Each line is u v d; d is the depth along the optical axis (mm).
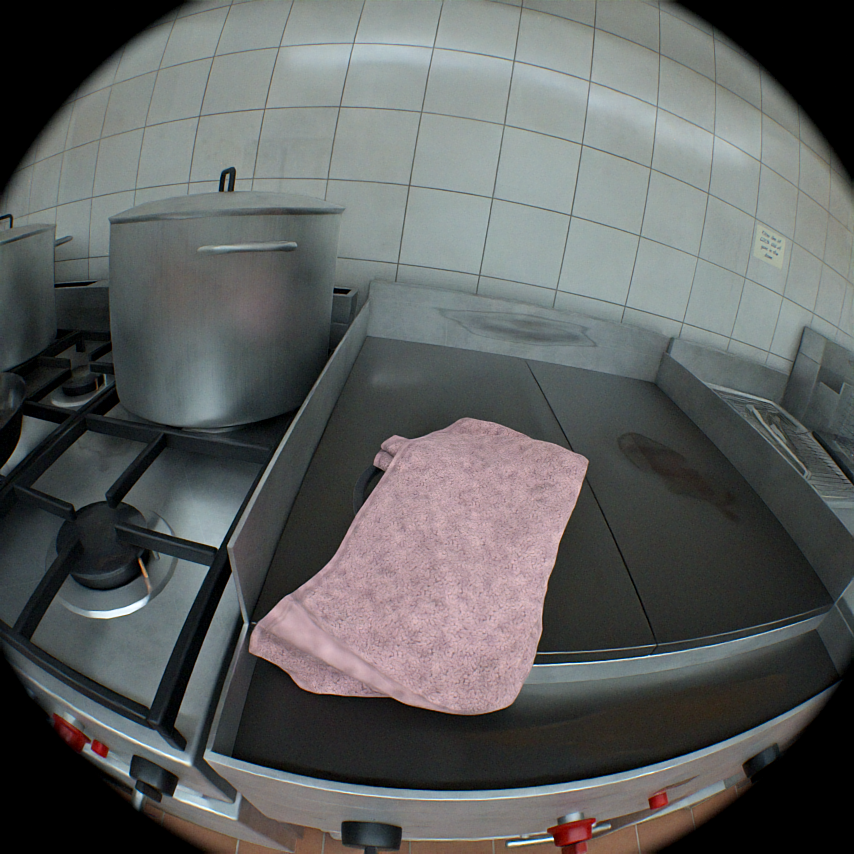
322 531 353
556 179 716
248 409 471
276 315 448
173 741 179
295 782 164
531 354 839
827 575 324
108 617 264
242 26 536
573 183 717
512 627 259
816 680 245
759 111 574
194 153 671
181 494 426
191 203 359
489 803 176
